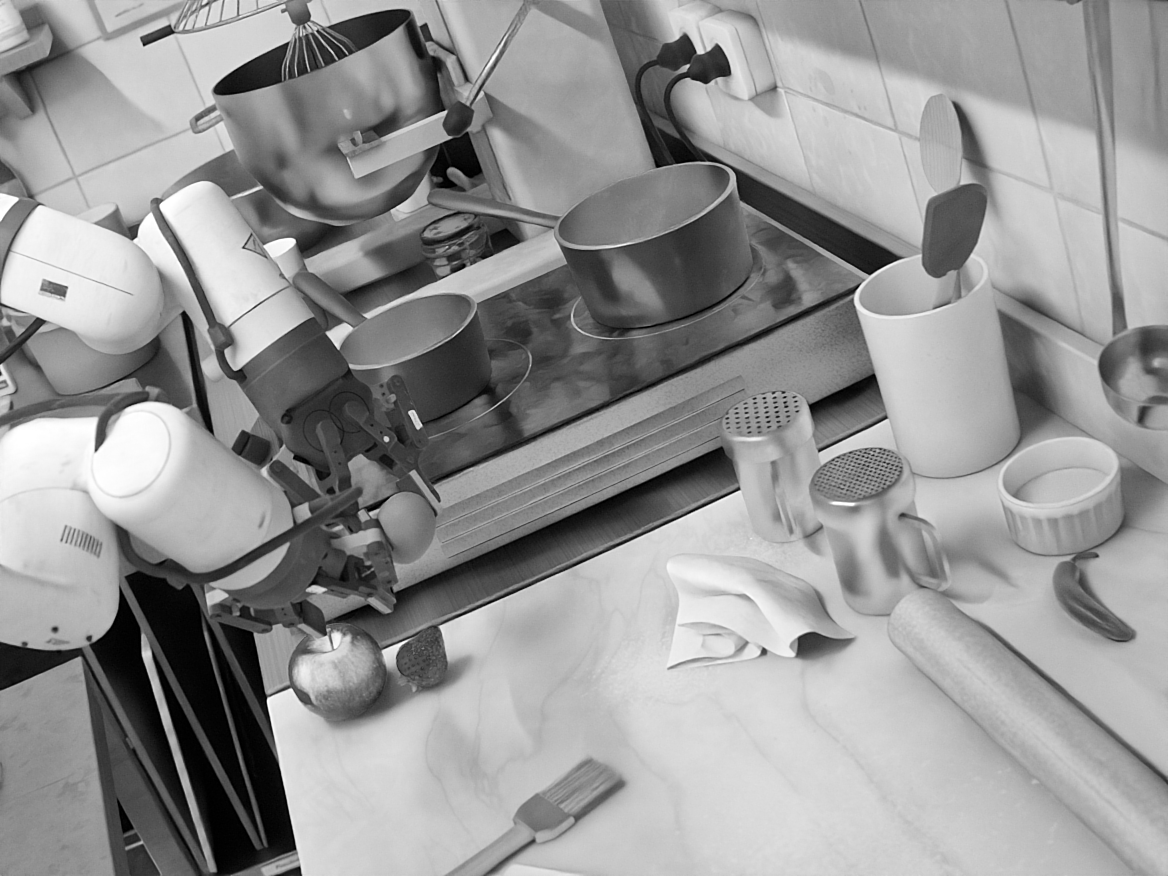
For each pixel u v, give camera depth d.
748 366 1.300
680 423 1.302
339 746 1.146
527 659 1.161
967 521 1.088
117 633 2.310
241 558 0.901
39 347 2.152
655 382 1.301
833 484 1.033
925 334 1.108
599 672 1.108
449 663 1.197
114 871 1.128
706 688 1.039
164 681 2.162
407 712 1.156
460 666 1.187
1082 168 1.025
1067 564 0.963
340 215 1.860
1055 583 0.950
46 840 1.198
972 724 0.890
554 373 1.390
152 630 2.097
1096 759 0.757
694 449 1.311
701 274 1.377
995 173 1.166
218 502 0.876
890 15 1.243
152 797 1.492
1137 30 0.892
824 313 1.299
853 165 1.457
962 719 0.898
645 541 1.252
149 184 2.593
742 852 0.874
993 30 1.079
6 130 2.542
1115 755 0.754
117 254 1.049
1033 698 0.824
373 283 2.124
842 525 1.013
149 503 0.846
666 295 1.382
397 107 1.796
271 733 2.151
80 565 0.856
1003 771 0.840
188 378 2.052
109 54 2.537
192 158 2.594
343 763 1.124
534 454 1.291
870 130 1.382
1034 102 1.059
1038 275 1.155
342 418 1.105
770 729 0.970
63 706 1.397
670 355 1.330
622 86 1.850
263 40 2.566
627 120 1.858
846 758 0.913
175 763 2.299
